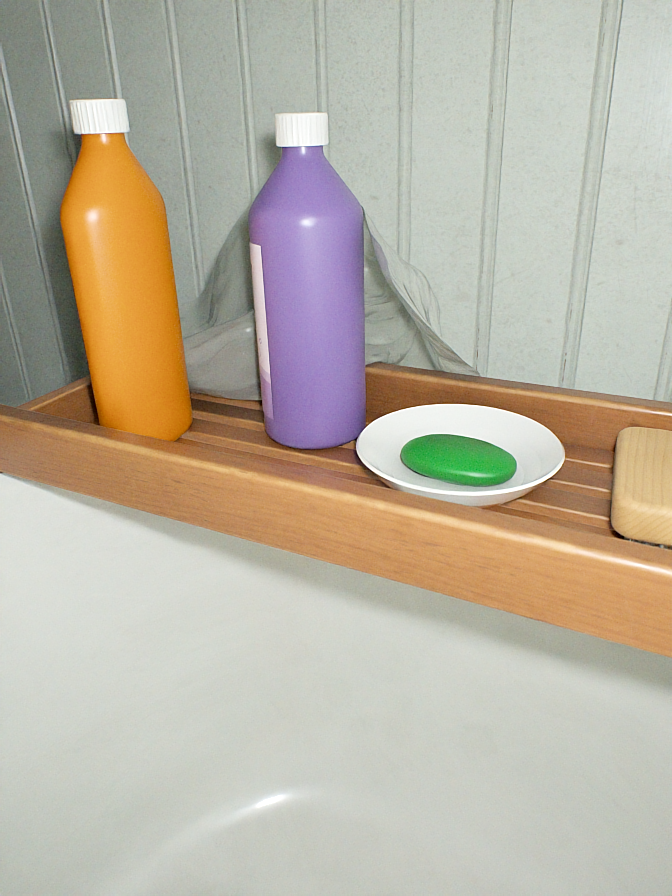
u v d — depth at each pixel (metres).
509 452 0.432
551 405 0.453
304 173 0.394
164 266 0.433
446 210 0.615
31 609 0.525
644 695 0.544
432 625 0.637
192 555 0.611
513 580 0.315
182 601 0.618
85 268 0.397
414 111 0.594
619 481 0.340
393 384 0.501
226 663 0.658
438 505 0.329
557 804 0.609
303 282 0.404
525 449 0.425
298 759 0.694
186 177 0.725
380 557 0.345
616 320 0.587
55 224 0.834
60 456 0.431
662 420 0.425
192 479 0.385
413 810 0.662
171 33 0.668
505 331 0.635
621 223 0.556
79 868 0.595
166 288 0.438
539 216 0.582
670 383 0.591
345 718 0.690
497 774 0.637
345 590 0.655
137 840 0.630
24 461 0.450
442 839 0.643
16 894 0.554
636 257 0.561
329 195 0.395
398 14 0.571
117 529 0.562
